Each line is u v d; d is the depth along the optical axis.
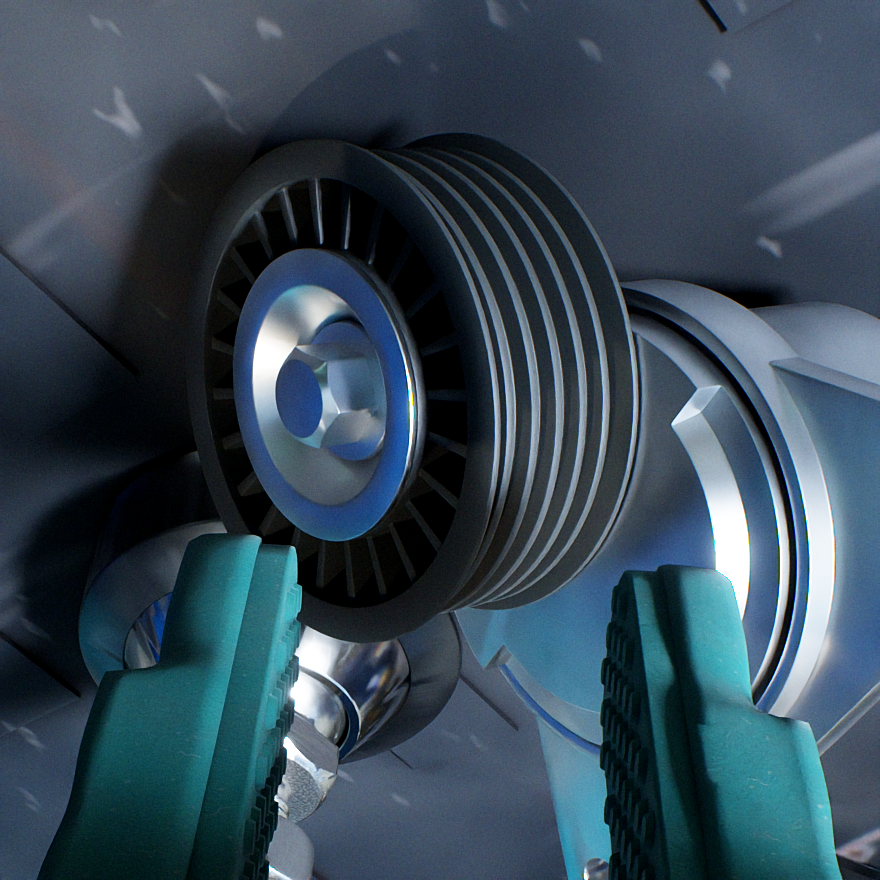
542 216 0.195
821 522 0.187
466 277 0.182
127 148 0.227
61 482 0.276
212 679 0.147
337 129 0.221
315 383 0.201
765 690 0.198
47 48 0.216
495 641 0.225
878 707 0.295
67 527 0.284
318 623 0.217
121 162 0.228
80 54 0.216
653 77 0.210
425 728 0.313
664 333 0.194
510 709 0.308
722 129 0.214
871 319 0.218
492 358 0.182
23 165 0.230
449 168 0.195
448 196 0.191
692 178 0.221
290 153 0.201
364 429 0.207
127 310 0.248
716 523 0.190
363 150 0.191
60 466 0.273
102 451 0.270
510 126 0.218
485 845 0.341
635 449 0.197
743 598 0.193
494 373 0.182
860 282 0.230
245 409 0.219
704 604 0.158
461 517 0.190
